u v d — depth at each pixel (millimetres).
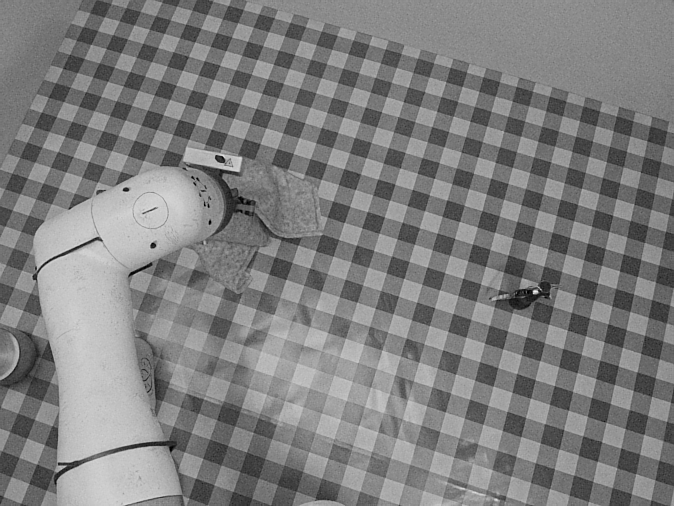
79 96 1282
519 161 1236
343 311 1166
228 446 1109
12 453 1108
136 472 573
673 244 1191
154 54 1304
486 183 1226
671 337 1148
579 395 1124
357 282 1179
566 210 1210
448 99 1271
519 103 1267
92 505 549
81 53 1307
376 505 1082
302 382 1135
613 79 1183
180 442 1111
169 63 1298
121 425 596
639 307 1162
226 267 1165
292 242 1200
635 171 1229
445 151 1243
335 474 1095
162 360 1147
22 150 1253
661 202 1213
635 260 1184
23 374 1094
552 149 1242
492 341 1150
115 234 677
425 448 1104
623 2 983
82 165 1244
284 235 1184
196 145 1252
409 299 1170
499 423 1114
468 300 1169
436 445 1105
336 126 1259
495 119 1259
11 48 1165
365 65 1292
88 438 582
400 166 1236
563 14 1056
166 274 1187
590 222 1204
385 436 1110
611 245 1192
